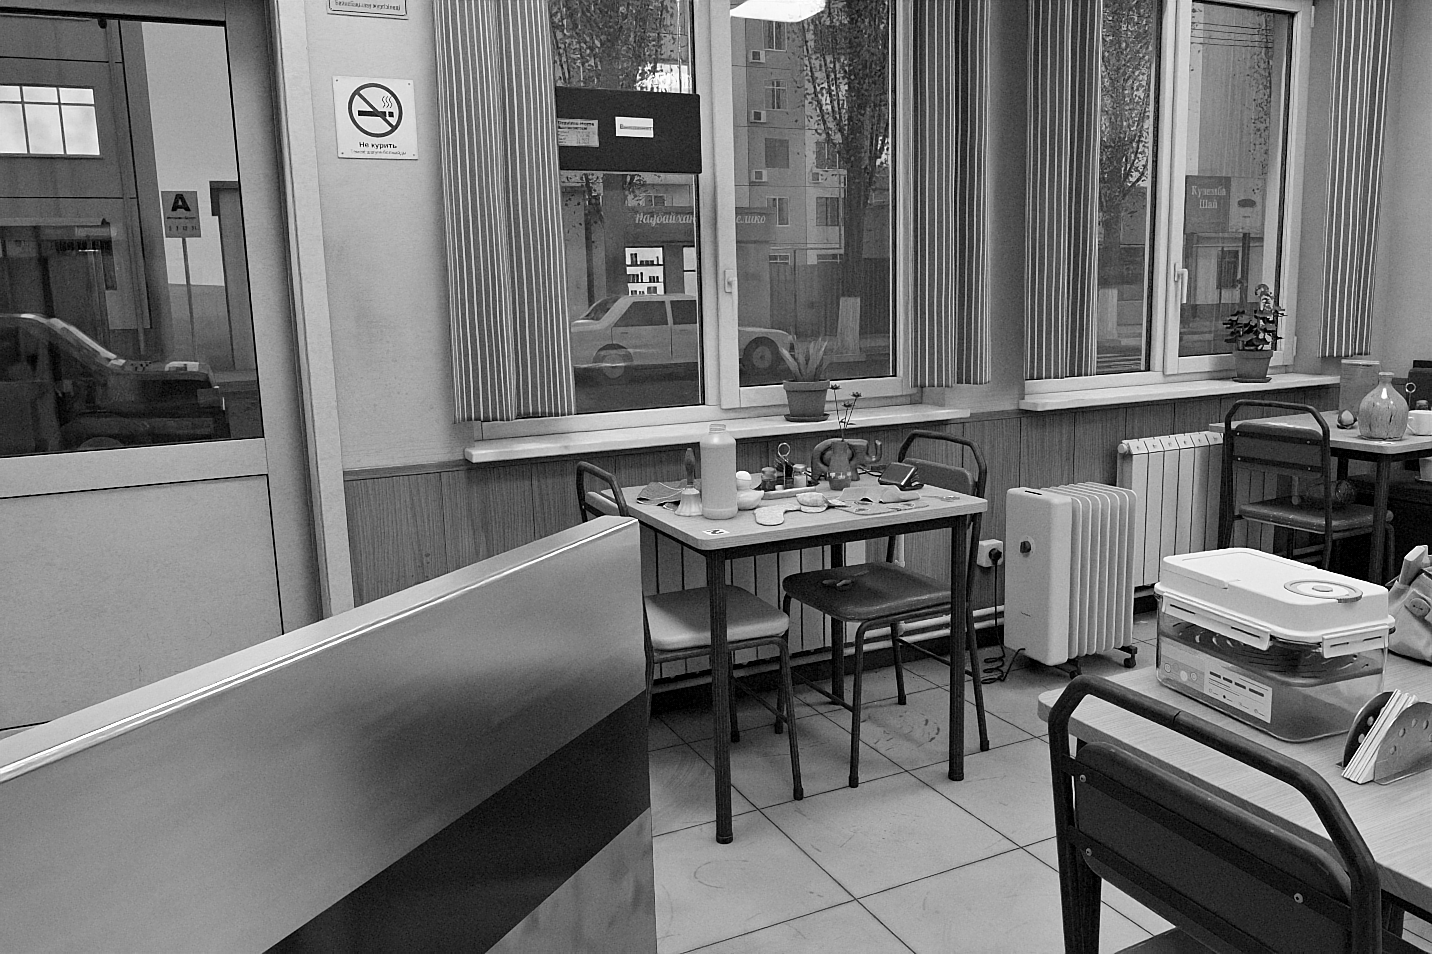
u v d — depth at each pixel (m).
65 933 0.465
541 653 0.787
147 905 0.501
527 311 2.854
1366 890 0.844
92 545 2.775
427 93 2.729
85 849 0.472
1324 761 1.156
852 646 3.539
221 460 2.873
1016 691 3.351
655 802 2.685
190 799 0.520
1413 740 1.124
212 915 0.535
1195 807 1.007
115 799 0.484
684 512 2.549
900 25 3.429
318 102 2.622
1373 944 0.853
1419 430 3.485
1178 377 4.202
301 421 2.920
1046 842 2.434
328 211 2.667
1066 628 3.359
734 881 2.312
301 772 0.584
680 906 2.222
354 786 0.621
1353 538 4.288
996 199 3.548
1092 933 1.381
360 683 0.622
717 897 2.252
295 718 0.578
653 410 3.257
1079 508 3.313
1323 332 4.159
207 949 0.533
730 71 3.188
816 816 2.589
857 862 2.374
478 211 2.713
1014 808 2.599
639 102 2.887
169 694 0.521
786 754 2.943
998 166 3.534
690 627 2.564
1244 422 3.645
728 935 2.116
